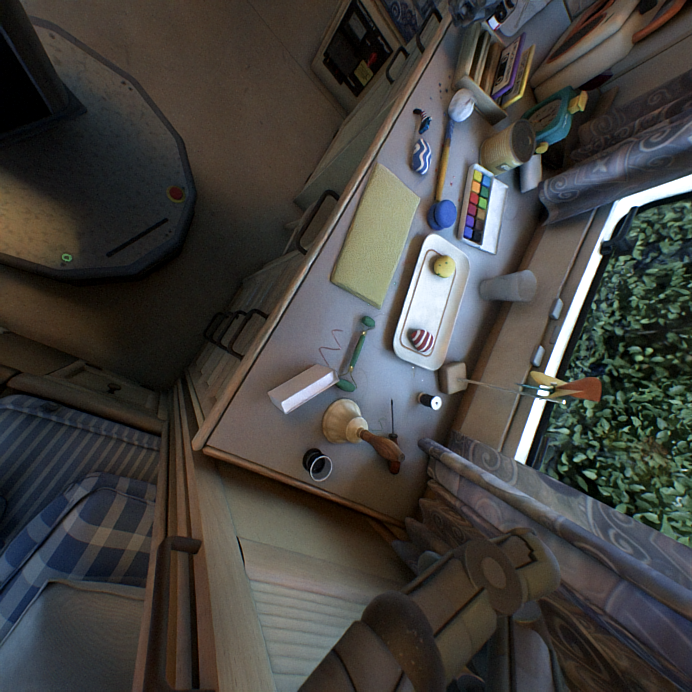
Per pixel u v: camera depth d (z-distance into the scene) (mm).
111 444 676
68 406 709
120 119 832
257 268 1265
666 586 315
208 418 446
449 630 100
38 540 559
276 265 828
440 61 625
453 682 155
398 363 607
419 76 605
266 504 481
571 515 440
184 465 505
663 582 318
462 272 673
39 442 617
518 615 124
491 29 637
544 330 628
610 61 661
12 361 724
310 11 1342
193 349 1161
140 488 645
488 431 601
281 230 1308
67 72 787
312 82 1355
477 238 682
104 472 662
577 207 706
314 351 518
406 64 856
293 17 1308
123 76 836
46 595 410
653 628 331
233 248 1217
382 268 566
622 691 351
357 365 561
